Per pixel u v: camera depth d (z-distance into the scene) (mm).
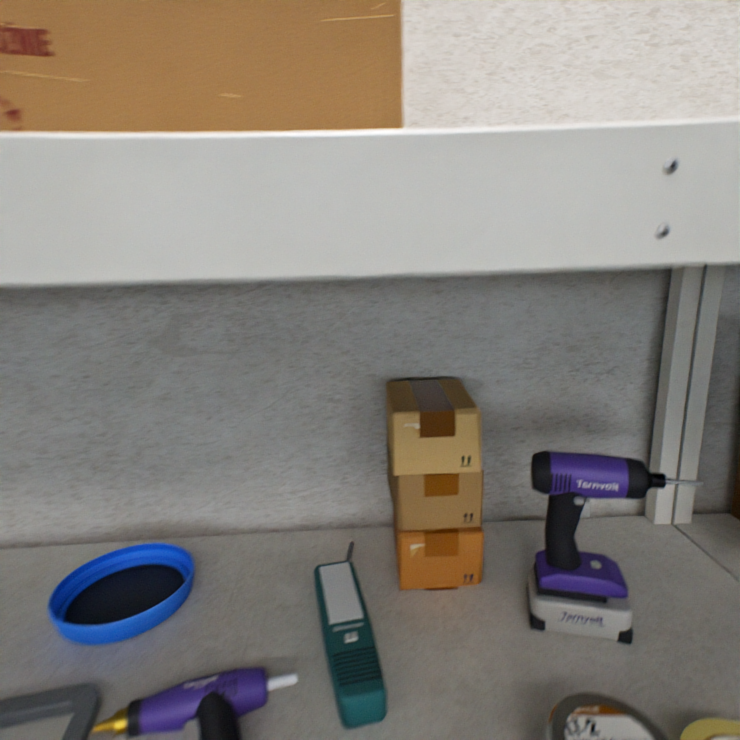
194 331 825
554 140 215
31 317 809
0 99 325
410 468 686
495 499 923
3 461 864
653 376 879
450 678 589
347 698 526
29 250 217
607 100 770
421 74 750
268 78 342
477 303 835
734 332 866
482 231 223
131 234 217
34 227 215
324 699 567
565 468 613
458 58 747
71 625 646
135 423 858
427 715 545
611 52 755
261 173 213
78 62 326
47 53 323
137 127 339
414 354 851
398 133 212
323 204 217
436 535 713
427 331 842
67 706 558
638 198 223
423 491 702
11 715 549
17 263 218
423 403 701
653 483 606
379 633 658
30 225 215
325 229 220
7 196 212
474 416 671
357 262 224
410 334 842
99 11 322
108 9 322
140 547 813
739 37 759
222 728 499
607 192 222
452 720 539
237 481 892
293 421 870
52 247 217
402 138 213
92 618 699
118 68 330
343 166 214
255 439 875
